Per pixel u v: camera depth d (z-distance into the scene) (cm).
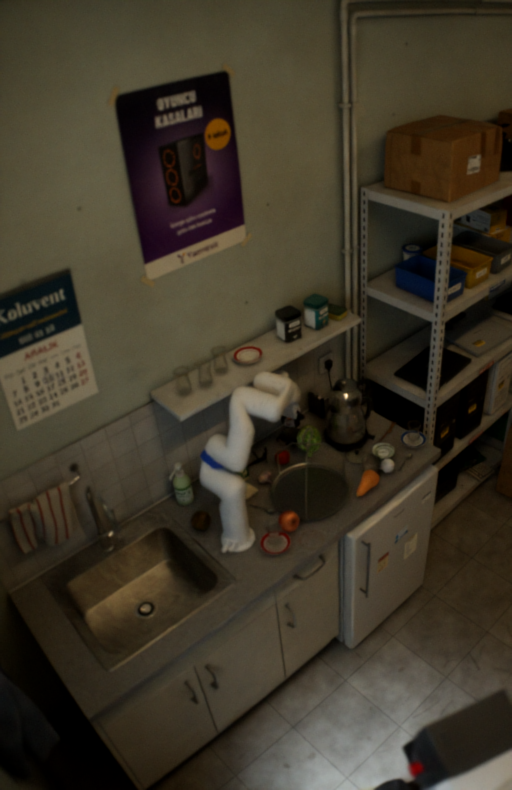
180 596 219.7
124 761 199.1
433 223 297.8
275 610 219.7
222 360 229.2
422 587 303.8
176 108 178.1
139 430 217.0
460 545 324.9
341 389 246.9
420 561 285.1
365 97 231.9
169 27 165.1
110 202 176.1
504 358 313.7
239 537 213.5
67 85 152.0
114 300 190.5
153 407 217.7
